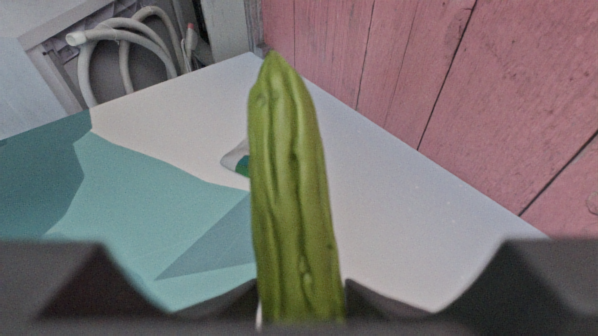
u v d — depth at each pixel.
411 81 0.458
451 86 0.411
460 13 0.360
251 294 0.121
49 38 0.662
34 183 0.477
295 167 0.121
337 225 0.416
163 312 0.052
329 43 0.563
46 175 0.488
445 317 0.050
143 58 0.957
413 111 0.481
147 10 0.911
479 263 0.375
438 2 0.375
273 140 0.118
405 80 0.466
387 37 0.456
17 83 0.687
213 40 1.234
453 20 0.370
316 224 0.118
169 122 0.576
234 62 0.730
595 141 0.313
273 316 0.119
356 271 0.371
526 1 0.306
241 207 0.439
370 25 0.471
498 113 0.378
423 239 0.399
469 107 0.404
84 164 0.504
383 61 0.483
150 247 0.398
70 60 0.725
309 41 0.606
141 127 0.567
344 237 0.403
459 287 0.356
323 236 0.119
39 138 0.550
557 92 0.320
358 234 0.406
